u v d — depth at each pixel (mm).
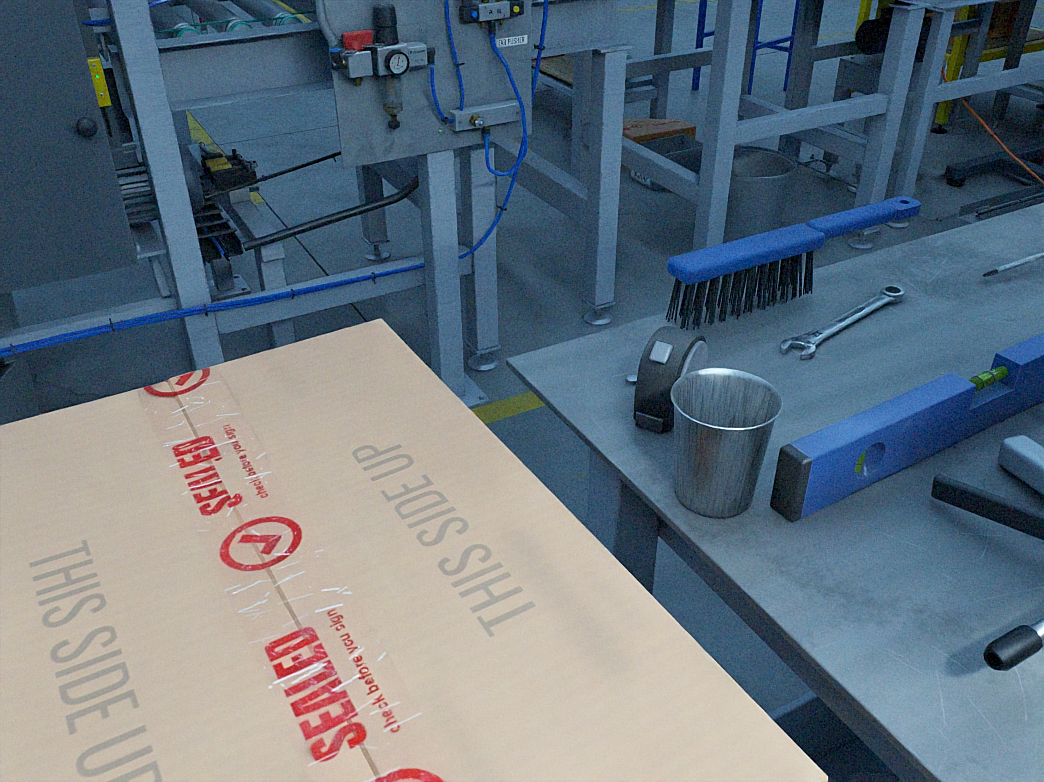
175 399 565
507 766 358
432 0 1789
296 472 507
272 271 2126
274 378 579
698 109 4195
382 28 1723
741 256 849
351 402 559
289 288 2076
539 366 820
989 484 684
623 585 430
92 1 2048
